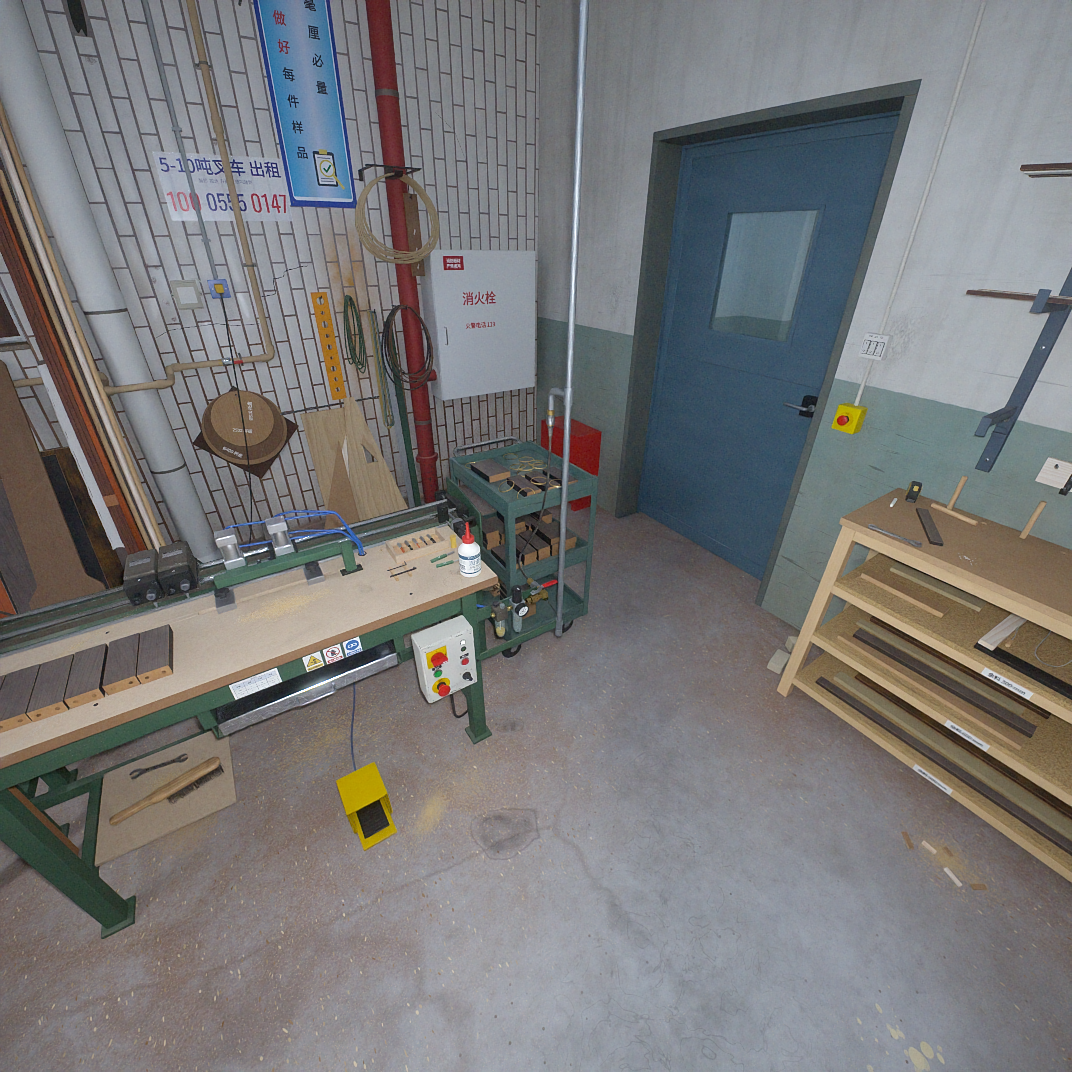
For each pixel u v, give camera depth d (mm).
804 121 1784
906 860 1434
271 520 1237
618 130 2378
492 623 2168
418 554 1432
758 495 2548
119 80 1836
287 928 1269
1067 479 1371
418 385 2998
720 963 1220
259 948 1227
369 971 1195
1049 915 1290
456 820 1540
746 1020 1120
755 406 2414
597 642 2262
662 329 2741
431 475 3332
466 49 2459
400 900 1339
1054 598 1207
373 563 1410
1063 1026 1081
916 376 1643
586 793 1626
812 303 2042
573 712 1916
